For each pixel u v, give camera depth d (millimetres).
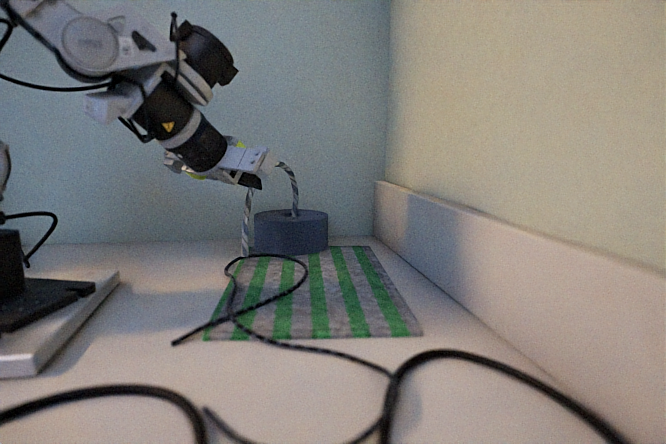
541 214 347
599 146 287
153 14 652
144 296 463
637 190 260
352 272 541
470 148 459
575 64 307
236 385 297
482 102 433
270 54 693
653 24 247
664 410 223
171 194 705
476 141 447
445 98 516
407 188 638
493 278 382
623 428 249
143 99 401
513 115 382
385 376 310
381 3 709
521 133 371
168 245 685
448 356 336
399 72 677
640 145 257
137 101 399
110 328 384
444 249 480
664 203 243
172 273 543
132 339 363
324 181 747
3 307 361
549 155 336
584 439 247
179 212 712
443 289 485
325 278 516
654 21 246
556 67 326
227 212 727
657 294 225
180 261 596
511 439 246
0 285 378
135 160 685
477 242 408
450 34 500
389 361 332
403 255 616
